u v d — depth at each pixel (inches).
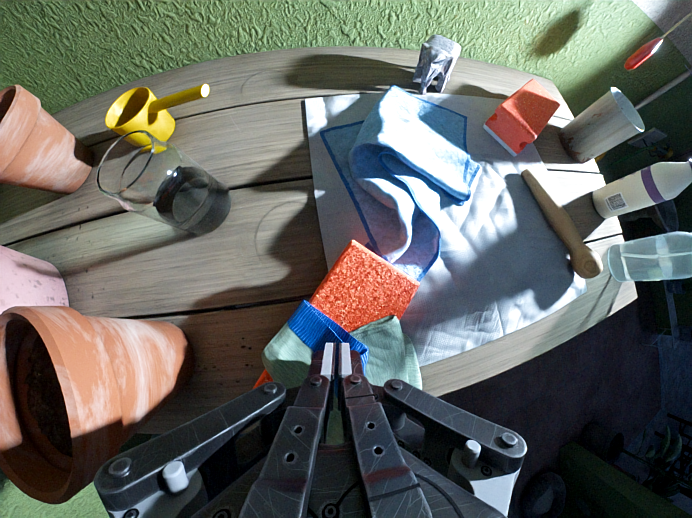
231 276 6.77
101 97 6.80
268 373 4.80
